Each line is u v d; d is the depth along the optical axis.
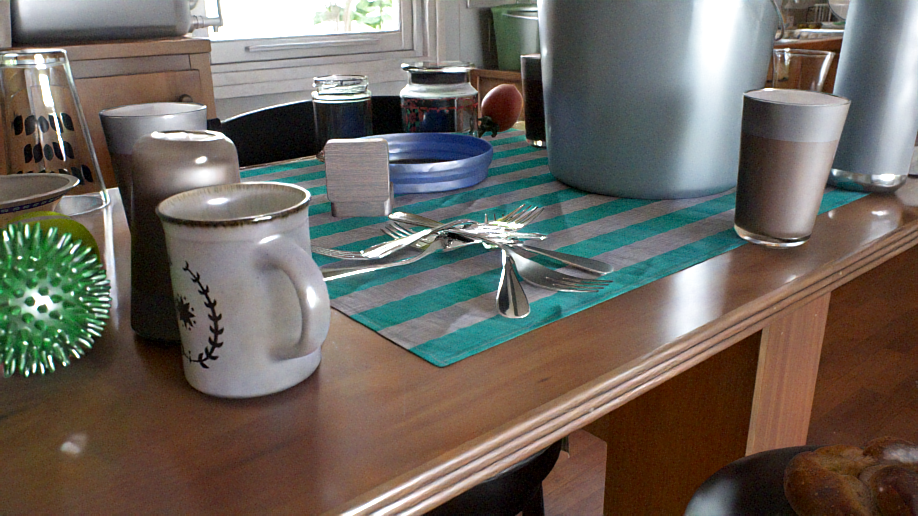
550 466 0.975
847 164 0.734
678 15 0.648
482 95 2.583
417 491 0.325
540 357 0.424
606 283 0.527
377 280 0.539
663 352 0.429
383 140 0.663
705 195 0.731
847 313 2.681
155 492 0.314
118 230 0.668
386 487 0.315
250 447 0.344
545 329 0.459
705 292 0.511
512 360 0.421
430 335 0.451
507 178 0.828
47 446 0.347
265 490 0.314
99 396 0.390
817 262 0.564
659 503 1.171
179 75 1.608
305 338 0.355
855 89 0.718
